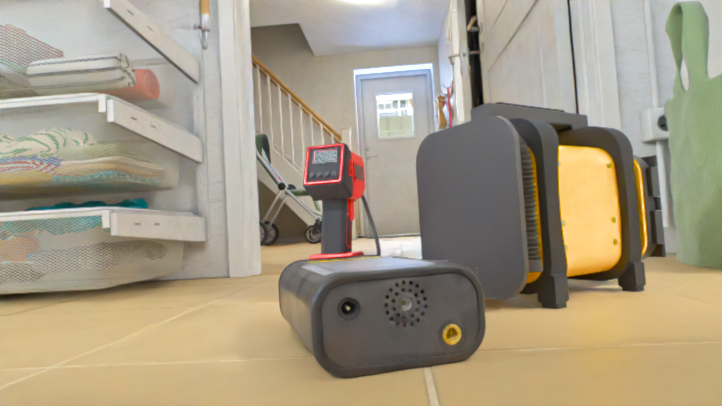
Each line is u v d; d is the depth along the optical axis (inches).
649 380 11.98
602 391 11.42
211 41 50.55
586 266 24.39
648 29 46.46
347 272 13.73
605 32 46.96
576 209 24.00
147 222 37.65
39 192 44.23
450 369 13.86
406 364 13.93
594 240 24.59
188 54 47.44
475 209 23.47
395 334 13.94
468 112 96.99
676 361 13.37
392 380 13.13
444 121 205.32
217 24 50.59
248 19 53.23
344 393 12.31
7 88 40.74
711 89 32.79
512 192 21.47
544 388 11.86
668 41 46.91
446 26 188.54
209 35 50.60
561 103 52.34
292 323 17.52
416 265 14.68
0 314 31.22
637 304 22.01
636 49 47.12
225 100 49.64
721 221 32.69
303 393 12.50
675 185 39.08
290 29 230.67
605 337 16.42
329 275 13.94
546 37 55.52
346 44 217.08
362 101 235.57
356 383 13.06
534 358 14.46
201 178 49.24
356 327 13.63
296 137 227.92
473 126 23.46
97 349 19.34
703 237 34.32
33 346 20.46
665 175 45.67
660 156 45.80
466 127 23.88
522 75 65.65
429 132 232.29
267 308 27.33
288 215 226.43
